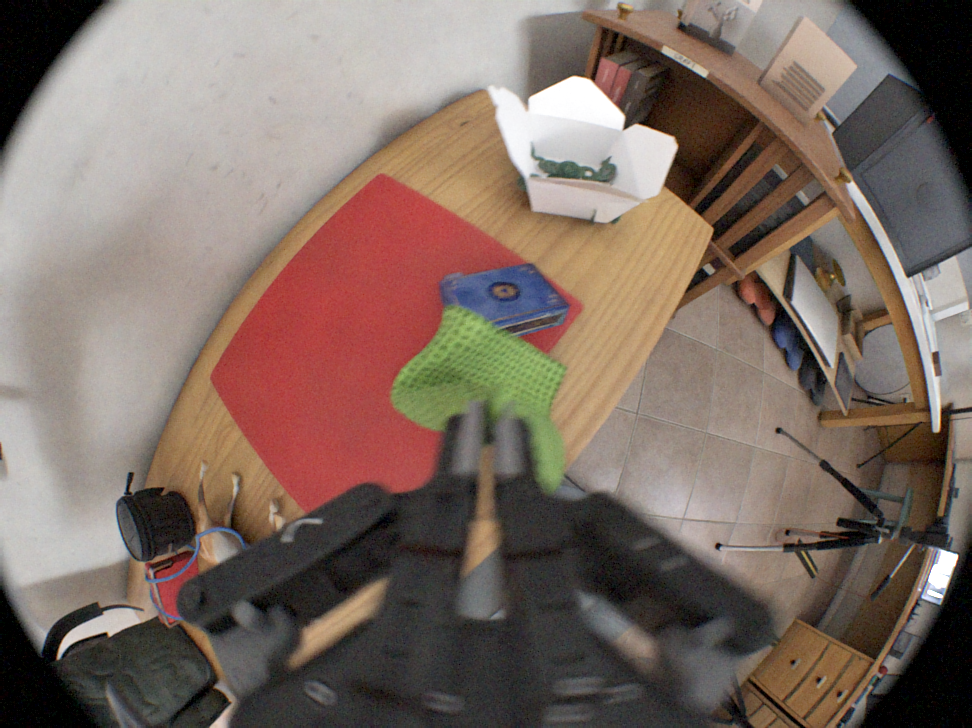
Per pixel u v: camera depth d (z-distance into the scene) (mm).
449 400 139
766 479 745
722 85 166
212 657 206
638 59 274
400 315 285
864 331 648
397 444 265
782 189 220
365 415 270
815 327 618
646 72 256
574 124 261
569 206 280
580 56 418
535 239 299
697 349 836
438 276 290
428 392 172
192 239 199
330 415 271
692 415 803
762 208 275
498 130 331
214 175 175
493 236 301
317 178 295
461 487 66
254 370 281
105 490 175
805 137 149
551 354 279
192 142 127
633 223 302
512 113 221
